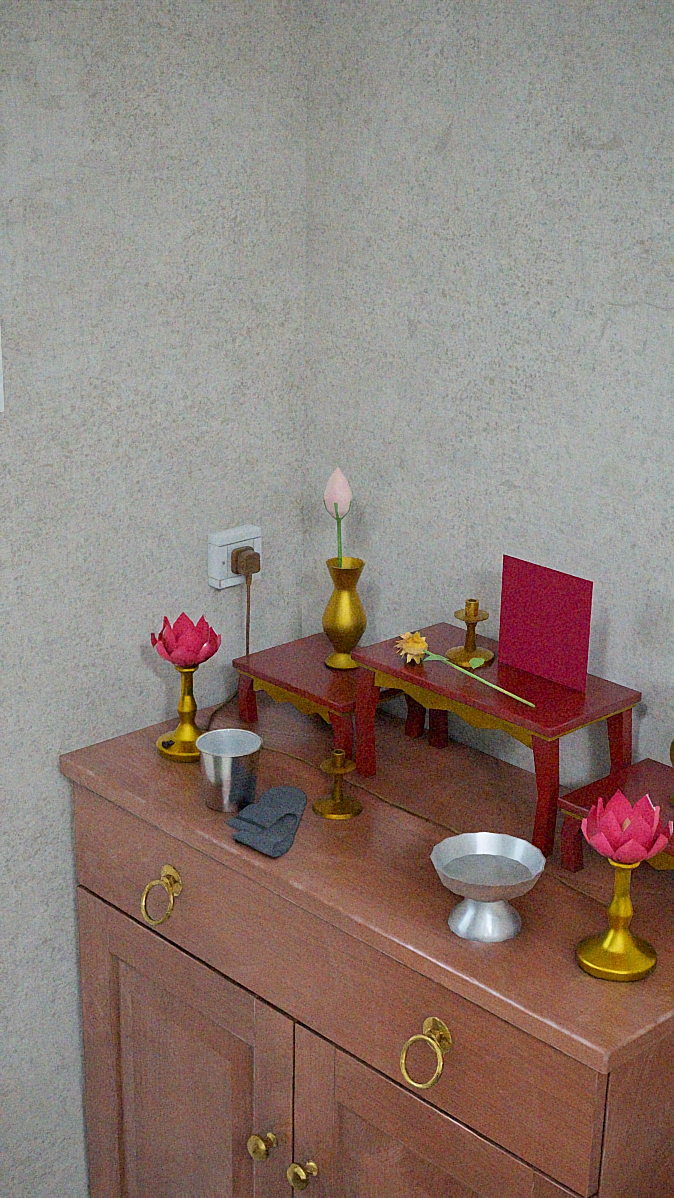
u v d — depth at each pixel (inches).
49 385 83.94
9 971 91.60
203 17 84.64
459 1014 70.77
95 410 86.23
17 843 89.79
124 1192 95.61
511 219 82.08
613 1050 64.71
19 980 92.24
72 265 83.09
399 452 91.19
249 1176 85.75
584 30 76.56
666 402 77.72
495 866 73.42
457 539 89.41
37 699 88.32
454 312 86.11
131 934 88.47
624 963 69.27
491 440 86.14
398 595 93.65
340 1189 80.14
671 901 75.49
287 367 94.43
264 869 78.00
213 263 89.03
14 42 77.81
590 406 81.01
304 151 91.33
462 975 69.58
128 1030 91.11
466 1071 71.22
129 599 90.86
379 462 92.49
